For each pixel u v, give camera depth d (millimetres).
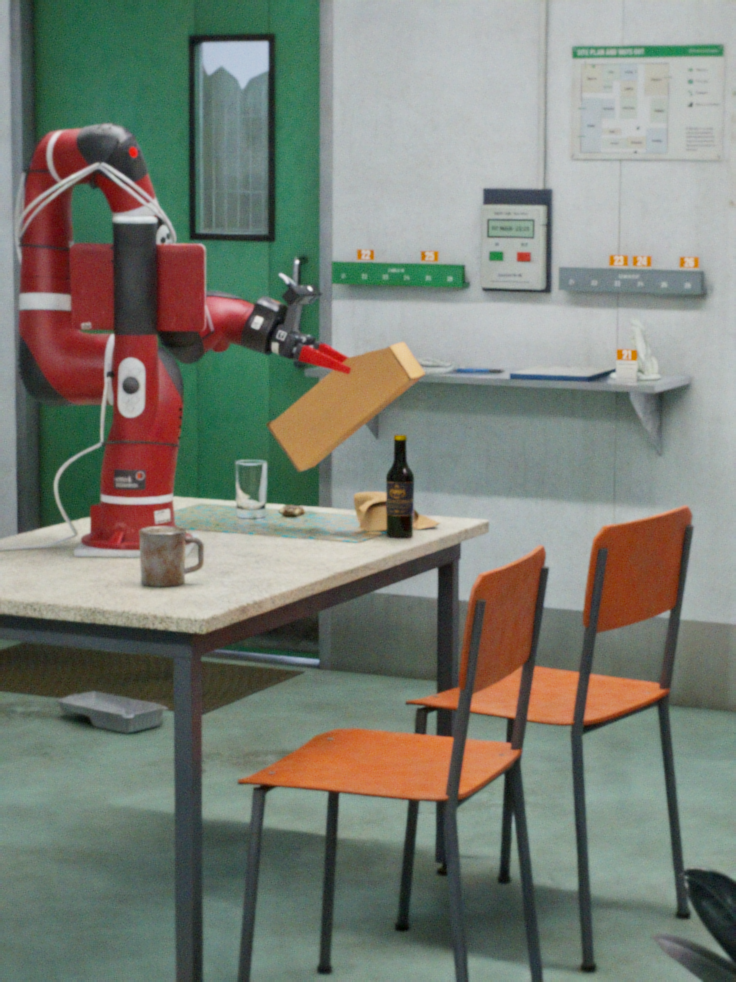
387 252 6846
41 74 7328
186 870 4057
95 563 4451
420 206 6787
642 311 6548
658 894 4947
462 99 6695
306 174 6993
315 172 6980
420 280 6752
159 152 7189
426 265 6739
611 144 6522
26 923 4741
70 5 7256
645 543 4520
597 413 6638
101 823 5452
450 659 5001
